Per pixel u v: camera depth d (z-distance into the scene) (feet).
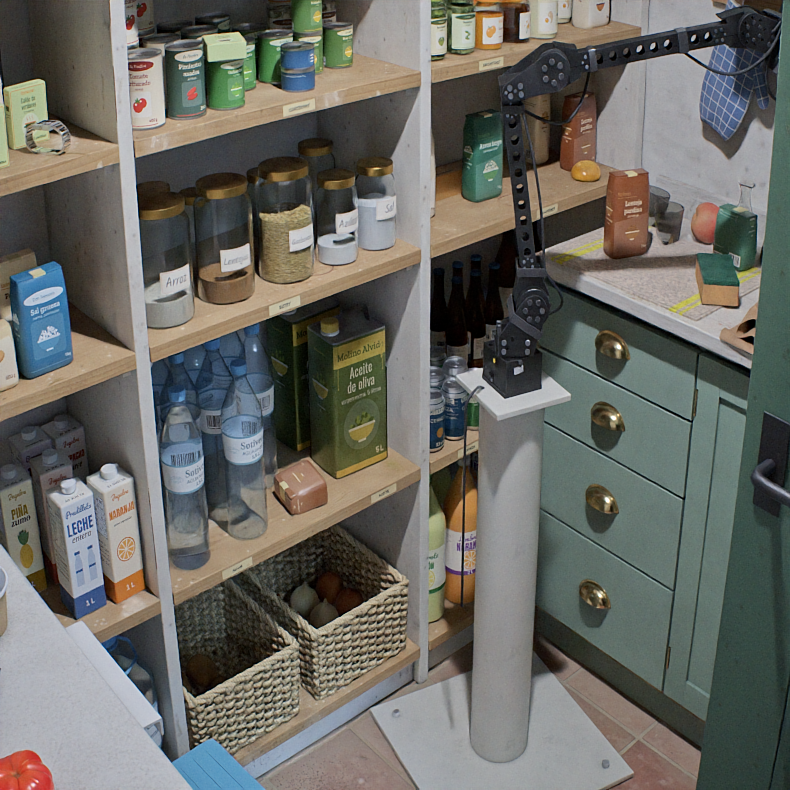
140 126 6.357
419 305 8.111
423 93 7.573
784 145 4.515
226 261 7.027
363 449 8.478
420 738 8.702
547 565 9.296
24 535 7.048
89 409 7.404
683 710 8.661
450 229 8.258
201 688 8.597
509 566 7.833
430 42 7.491
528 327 7.284
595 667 9.365
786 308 4.699
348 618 8.525
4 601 5.009
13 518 6.964
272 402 8.133
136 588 7.230
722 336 7.190
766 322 4.802
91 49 6.159
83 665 4.874
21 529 7.022
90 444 7.542
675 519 8.068
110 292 6.684
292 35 7.226
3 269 6.359
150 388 6.739
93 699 4.692
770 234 4.679
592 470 8.627
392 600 8.814
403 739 8.694
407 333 8.298
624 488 8.403
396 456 8.693
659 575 8.320
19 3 6.756
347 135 8.298
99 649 5.073
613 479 8.472
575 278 8.115
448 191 8.840
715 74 8.448
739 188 8.747
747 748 5.434
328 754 8.621
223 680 8.403
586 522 8.812
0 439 7.505
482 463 7.687
